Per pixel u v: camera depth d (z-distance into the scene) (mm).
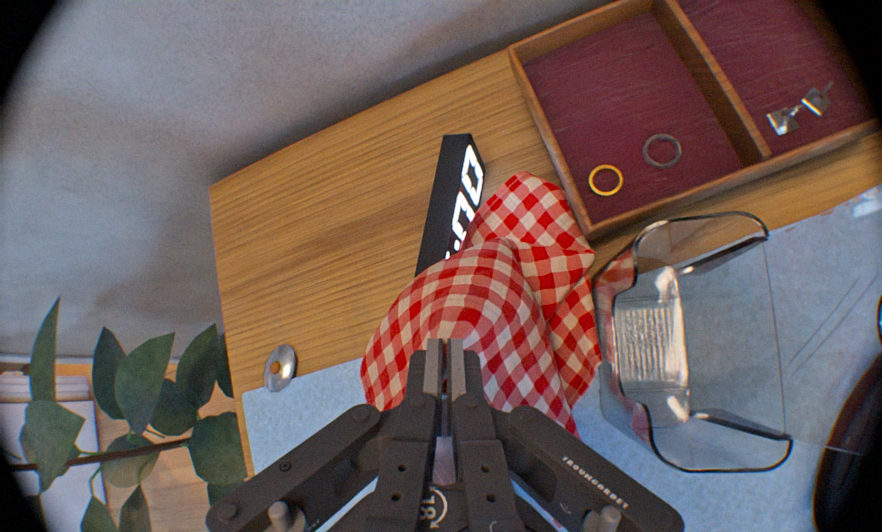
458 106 352
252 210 400
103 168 369
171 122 344
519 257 284
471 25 335
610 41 272
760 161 215
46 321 528
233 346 379
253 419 356
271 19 279
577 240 280
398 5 298
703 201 281
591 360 258
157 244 546
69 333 781
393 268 344
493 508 96
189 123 353
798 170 263
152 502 1444
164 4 240
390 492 101
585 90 271
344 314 350
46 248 462
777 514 229
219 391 1425
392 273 343
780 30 237
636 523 96
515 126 333
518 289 230
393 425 135
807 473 228
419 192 348
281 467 112
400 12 305
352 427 127
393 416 138
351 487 129
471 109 347
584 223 240
